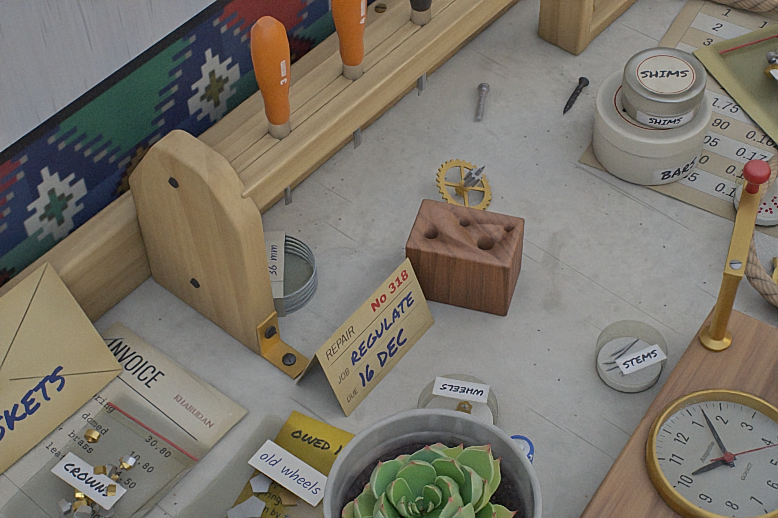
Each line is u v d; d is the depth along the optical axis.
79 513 0.626
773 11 0.858
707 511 0.593
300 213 0.767
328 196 0.775
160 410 0.680
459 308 0.721
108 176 0.714
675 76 0.747
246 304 0.671
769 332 0.666
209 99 0.750
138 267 0.724
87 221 0.697
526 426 0.672
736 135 0.799
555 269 0.736
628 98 0.749
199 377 0.695
